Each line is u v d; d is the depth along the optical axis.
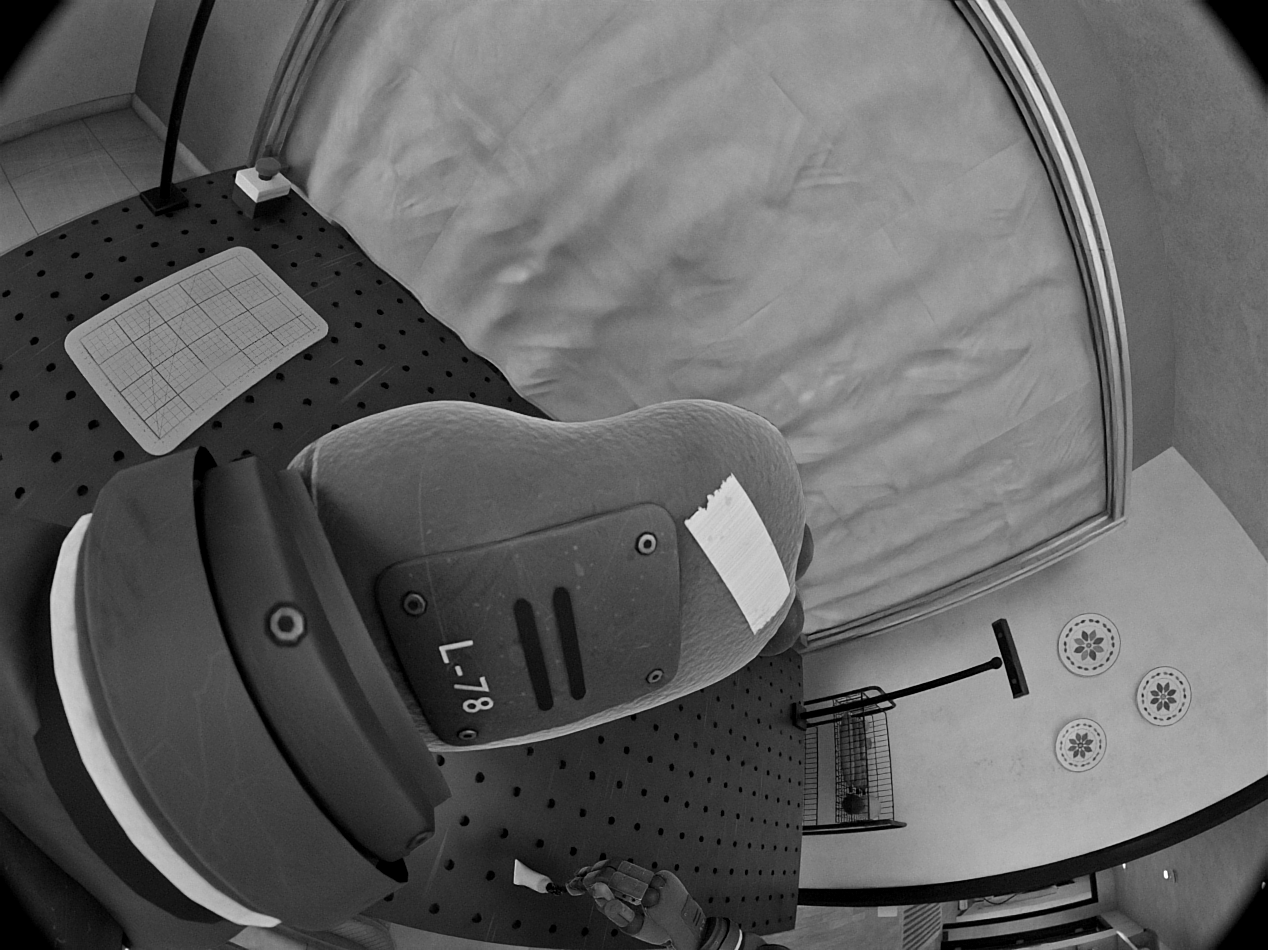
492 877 0.317
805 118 0.360
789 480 0.071
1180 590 0.639
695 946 0.234
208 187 0.356
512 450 0.051
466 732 0.051
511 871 0.331
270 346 0.393
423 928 0.237
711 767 0.618
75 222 0.180
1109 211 0.547
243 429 0.341
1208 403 0.563
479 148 0.444
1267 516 0.359
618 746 0.519
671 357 0.621
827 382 0.585
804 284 0.502
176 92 0.187
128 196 0.650
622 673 0.059
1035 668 0.973
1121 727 0.614
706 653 0.069
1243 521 0.477
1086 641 0.864
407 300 0.599
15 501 0.121
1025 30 0.362
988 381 0.513
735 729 0.708
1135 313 0.670
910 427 0.604
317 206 0.508
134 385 0.246
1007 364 0.483
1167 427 0.812
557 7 0.304
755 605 0.070
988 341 0.471
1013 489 0.613
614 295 0.560
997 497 0.634
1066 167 0.253
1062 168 0.258
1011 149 0.298
